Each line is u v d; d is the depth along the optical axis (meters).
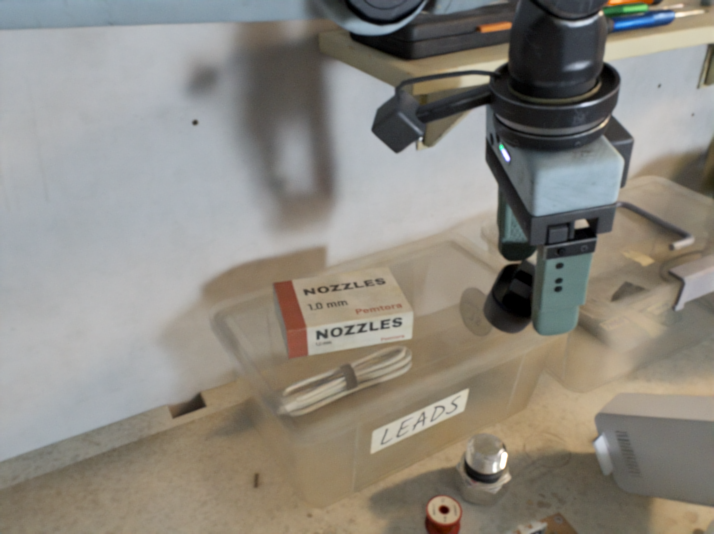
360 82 0.598
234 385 0.692
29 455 0.611
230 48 0.525
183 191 0.565
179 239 0.586
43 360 0.578
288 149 0.596
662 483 0.541
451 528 0.534
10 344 0.556
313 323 0.531
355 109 0.610
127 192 0.541
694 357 0.728
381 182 0.666
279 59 0.550
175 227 0.578
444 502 0.540
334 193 0.644
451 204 0.730
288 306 0.552
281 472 0.593
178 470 0.595
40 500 0.568
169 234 0.578
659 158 0.878
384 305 0.552
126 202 0.545
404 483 0.582
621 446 0.561
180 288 0.611
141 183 0.543
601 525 0.544
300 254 0.660
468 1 0.298
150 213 0.560
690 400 0.525
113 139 0.515
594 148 0.344
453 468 0.596
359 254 0.699
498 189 0.450
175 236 0.582
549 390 0.684
